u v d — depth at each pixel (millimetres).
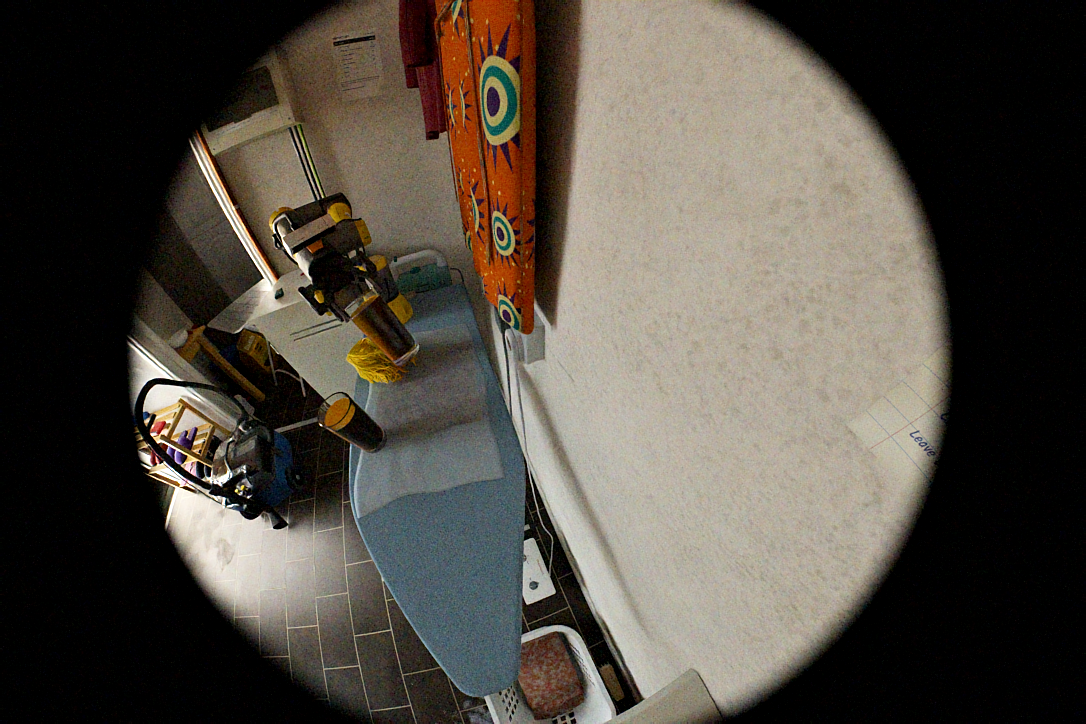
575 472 458
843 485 61
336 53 363
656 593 242
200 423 884
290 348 669
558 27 120
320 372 789
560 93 158
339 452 1243
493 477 423
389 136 609
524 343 406
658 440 188
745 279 92
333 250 349
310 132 485
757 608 101
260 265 656
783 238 70
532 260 267
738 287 96
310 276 332
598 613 717
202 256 1006
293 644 529
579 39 112
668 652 233
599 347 244
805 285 68
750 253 86
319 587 741
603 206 170
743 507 114
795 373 79
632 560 295
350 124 528
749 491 110
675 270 130
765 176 67
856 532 53
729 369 113
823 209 53
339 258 366
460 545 340
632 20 75
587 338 263
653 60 81
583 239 212
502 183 191
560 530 957
